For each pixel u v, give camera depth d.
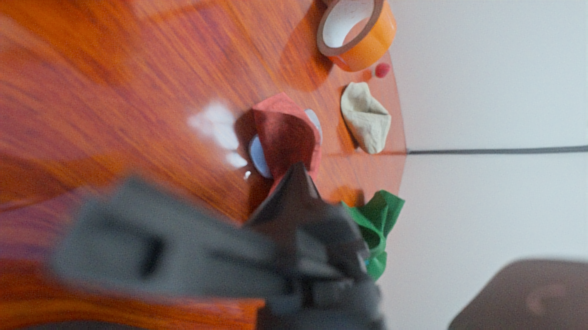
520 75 0.316
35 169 0.055
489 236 0.355
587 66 0.274
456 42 0.361
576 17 0.250
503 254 0.307
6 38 0.050
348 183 0.286
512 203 0.361
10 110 0.051
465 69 0.394
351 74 0.281
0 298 0.052
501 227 0.346
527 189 0.354
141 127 0.087
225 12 0.116
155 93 0.090
